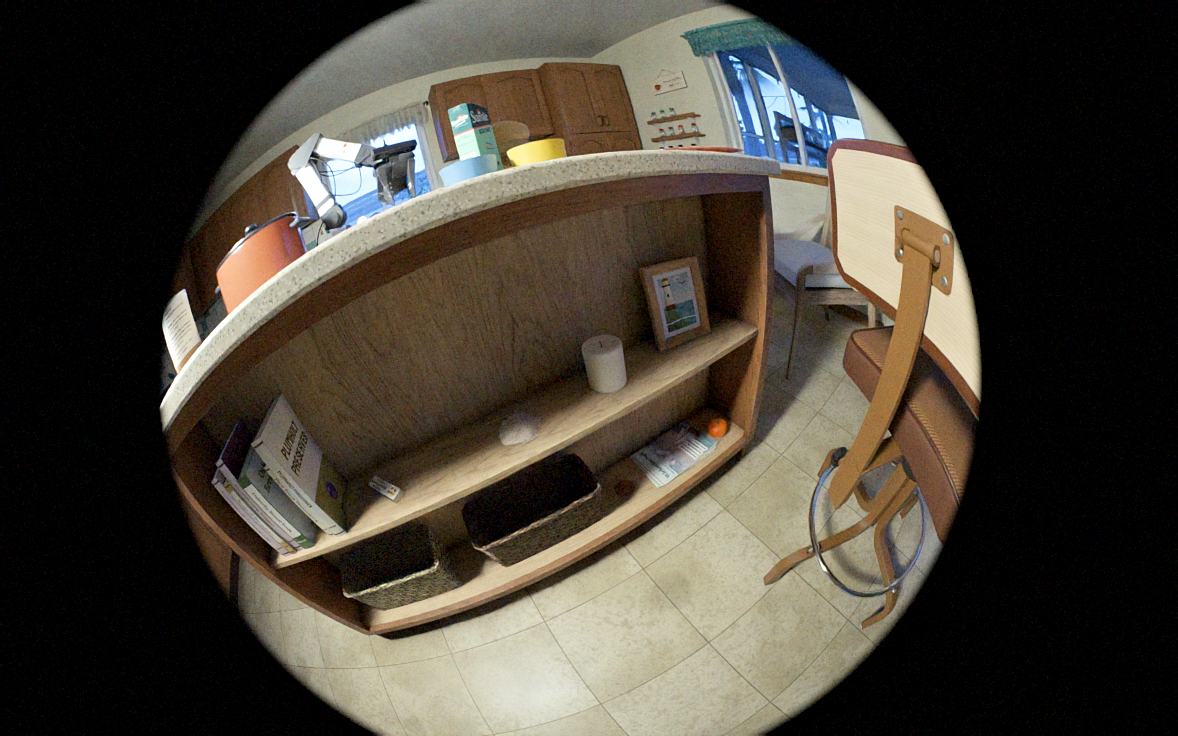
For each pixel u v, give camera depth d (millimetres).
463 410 628
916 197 106
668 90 1673
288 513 374
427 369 557
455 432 627
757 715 251
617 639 589
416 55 1098
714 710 325
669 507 898
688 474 835
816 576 535
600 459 888
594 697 448
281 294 215
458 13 701
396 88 1476
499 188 285
